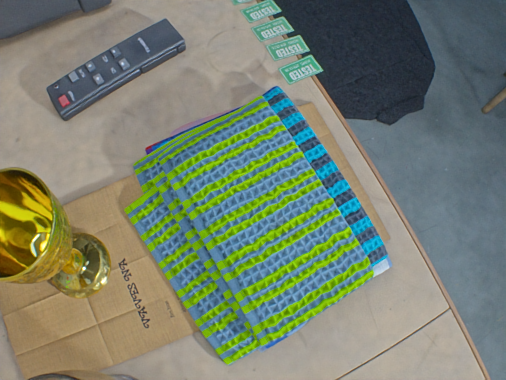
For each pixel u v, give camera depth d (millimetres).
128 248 399
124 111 453
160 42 461
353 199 398
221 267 372
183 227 390
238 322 366
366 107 1476
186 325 377
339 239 376
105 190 418
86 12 487
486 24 1687
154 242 396
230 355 365
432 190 1399
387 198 427
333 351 375
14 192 287
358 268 368
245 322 363
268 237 376
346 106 1481
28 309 374
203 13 502
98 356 363
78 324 372
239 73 472
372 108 1478
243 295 363
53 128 444
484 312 1257
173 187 396
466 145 1464
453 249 1330
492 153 1458
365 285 397
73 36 489
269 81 470
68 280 373
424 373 368
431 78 1546
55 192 420
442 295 394
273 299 359
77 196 419
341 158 436
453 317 387
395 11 1653
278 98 439
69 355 361
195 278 382
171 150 414
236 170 396
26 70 471
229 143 405
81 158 433
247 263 369
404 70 1543
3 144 437
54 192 420
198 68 473
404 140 1460
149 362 367
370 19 1628
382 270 393
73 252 367
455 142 1466
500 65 1607
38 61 476
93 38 487
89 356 362
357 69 1536
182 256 388
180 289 383
